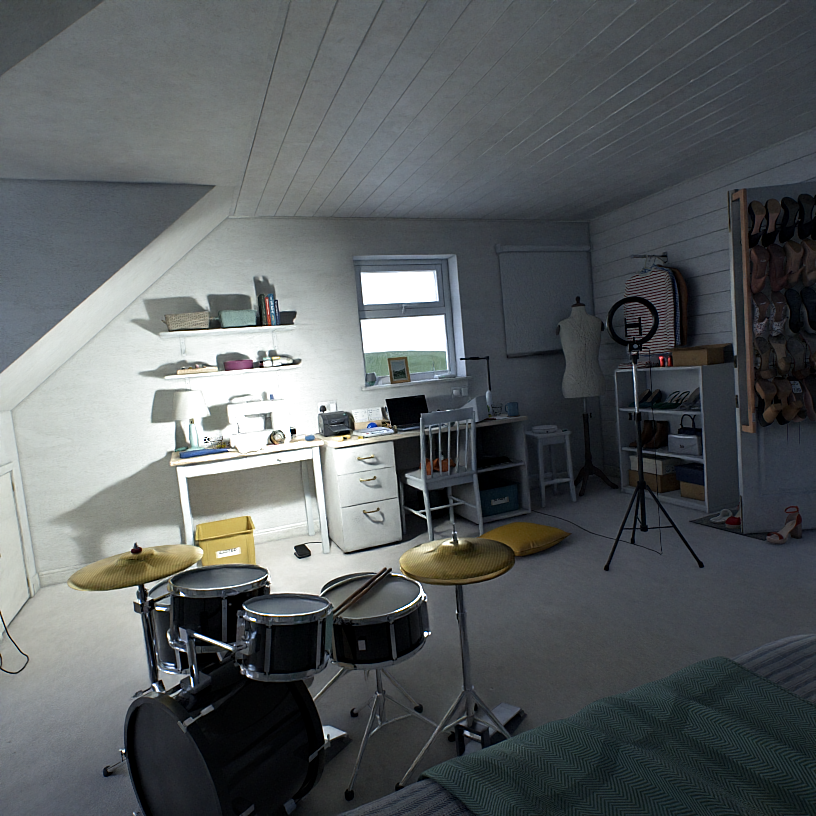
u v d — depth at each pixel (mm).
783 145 3325
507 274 4630
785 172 3333
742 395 3159
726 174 3682
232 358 3854
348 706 1943
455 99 2418
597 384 4433
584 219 4876
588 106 2612
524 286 4696
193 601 1429
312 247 4028
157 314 3663
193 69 1806
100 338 3545
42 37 1018
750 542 3122
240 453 3331
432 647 2293
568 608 2527
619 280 4679
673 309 3954
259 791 1291
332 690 2050
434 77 2216
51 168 2478
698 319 4011
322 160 2969
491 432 4415
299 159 2926
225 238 3801
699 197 3888
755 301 2981
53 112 1995
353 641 1533
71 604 3141
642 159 3433
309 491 4022
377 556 3467
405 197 3757
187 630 1355
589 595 2641
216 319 3734
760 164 3466
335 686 2074
